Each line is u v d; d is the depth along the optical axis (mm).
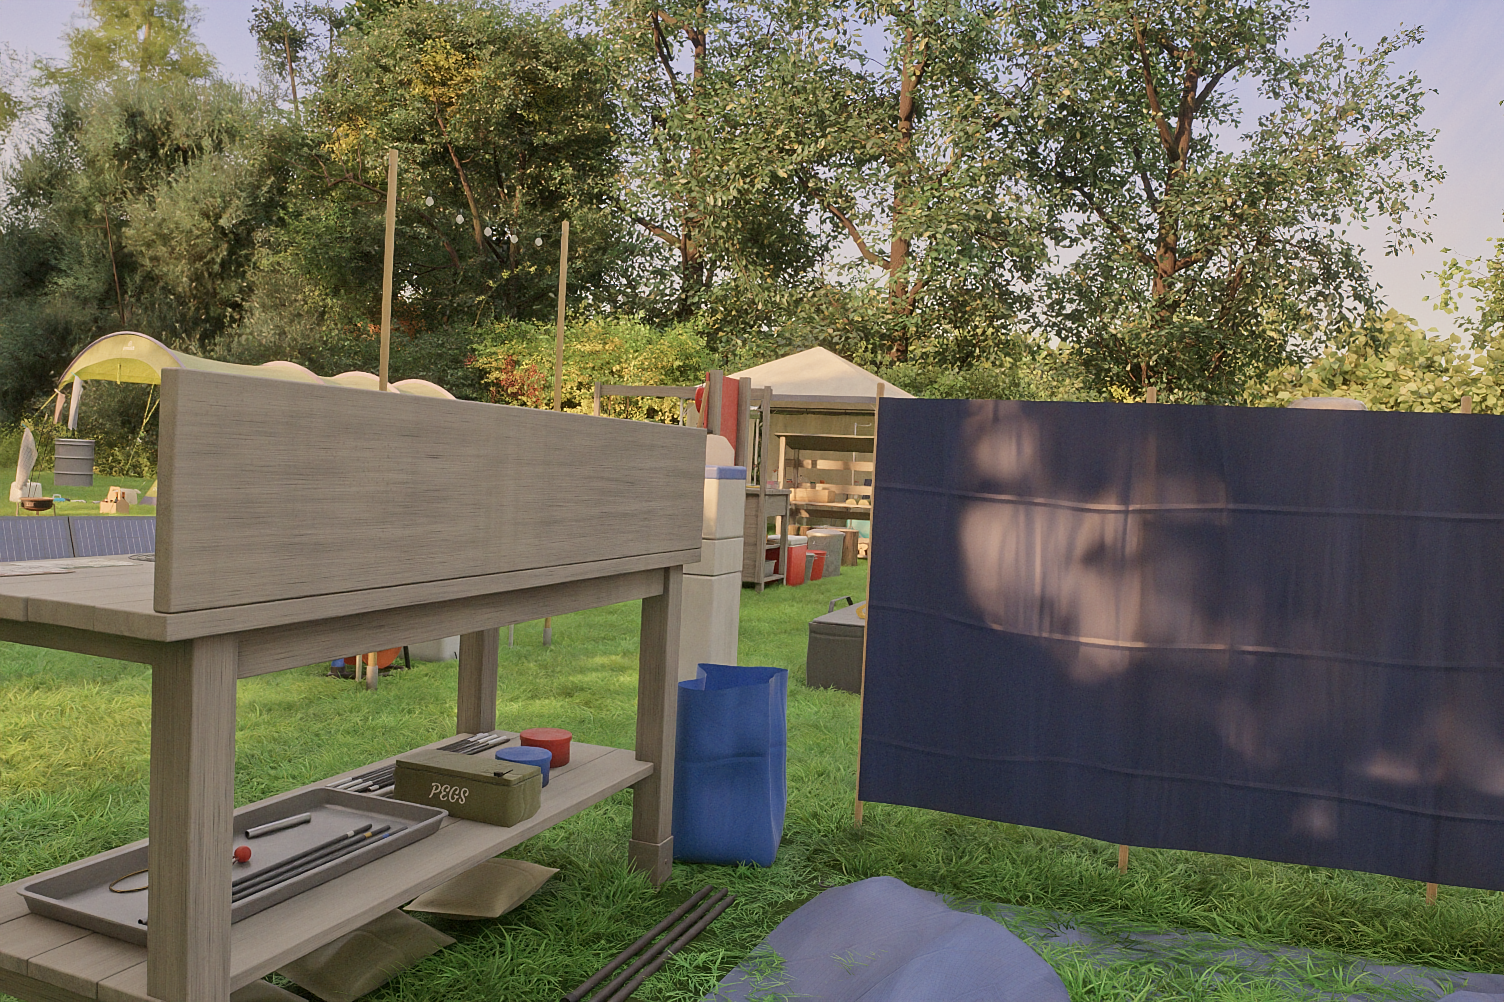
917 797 3064
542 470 1998
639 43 23003
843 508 17731
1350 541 2649
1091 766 2863
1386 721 2653
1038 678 2912
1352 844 2684
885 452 3069
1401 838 2641
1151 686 2796
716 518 3249
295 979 1961
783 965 2218
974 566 2955
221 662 1373
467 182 24629
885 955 2175
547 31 23715
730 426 8218
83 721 3583
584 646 5727
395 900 1741
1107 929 2467
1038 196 19478
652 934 2308
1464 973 2287
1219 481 2734
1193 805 2788
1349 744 2675
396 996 1961
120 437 25193
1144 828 2804
